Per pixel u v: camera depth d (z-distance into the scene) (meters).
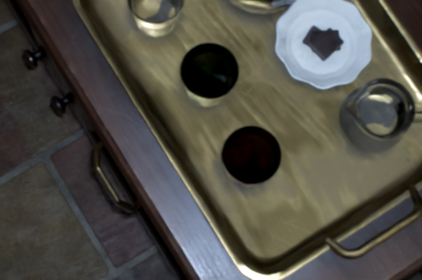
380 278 0.889
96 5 0.922
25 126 1.668
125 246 1.635
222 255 0.884
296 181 0.899
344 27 0.928
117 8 0.924
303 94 0.917
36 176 1.651
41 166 1.655
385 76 0.927
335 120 0.914
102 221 1.642
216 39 0.924
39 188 1.647
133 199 1.456
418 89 0.924
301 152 0.905
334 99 0.918
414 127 0.918
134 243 1.637
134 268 1.629
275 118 0.911
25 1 0.926
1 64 1.689
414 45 0.908
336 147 0.909
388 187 0.902
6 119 1.669
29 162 1.657
